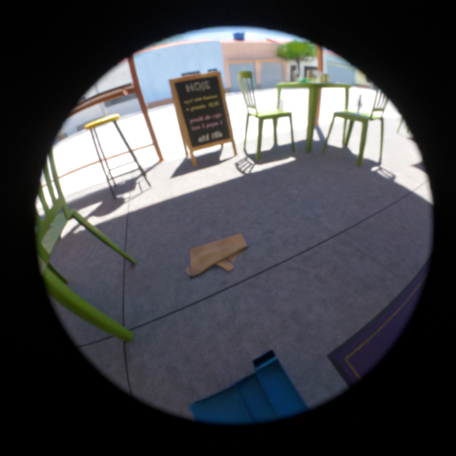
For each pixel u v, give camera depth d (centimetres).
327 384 47.6
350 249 87.6
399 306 61.0
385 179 135.9
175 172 192.3
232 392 49.7
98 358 58.9
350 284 73.3
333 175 148.3
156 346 63.2
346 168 156.5
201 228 114.2
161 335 66.4
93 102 157.6
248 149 222.5
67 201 179.4
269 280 80.4
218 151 230.1
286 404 40.3
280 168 169.1
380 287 69.7
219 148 239.7
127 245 109.8
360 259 82.1
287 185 143.1
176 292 81.0
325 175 149.6
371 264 79.0
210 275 86.1
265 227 107.9
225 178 165.9
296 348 58.1
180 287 82.8
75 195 188.2
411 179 132.9
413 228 91.4
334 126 280.7
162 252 101.7
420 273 69.1
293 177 152.5
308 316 66.1
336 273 78.5
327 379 48.9
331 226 101.9
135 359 59.5
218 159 206.9
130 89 168.0
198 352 60.7
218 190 149.9
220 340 63.4
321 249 90.2
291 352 57.4
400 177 136.6
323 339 58.9
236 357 58.4
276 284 78.5
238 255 93.5
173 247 103.8
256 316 68.9
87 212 151.1
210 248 99.6
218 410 45.6
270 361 47.2
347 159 171.8
